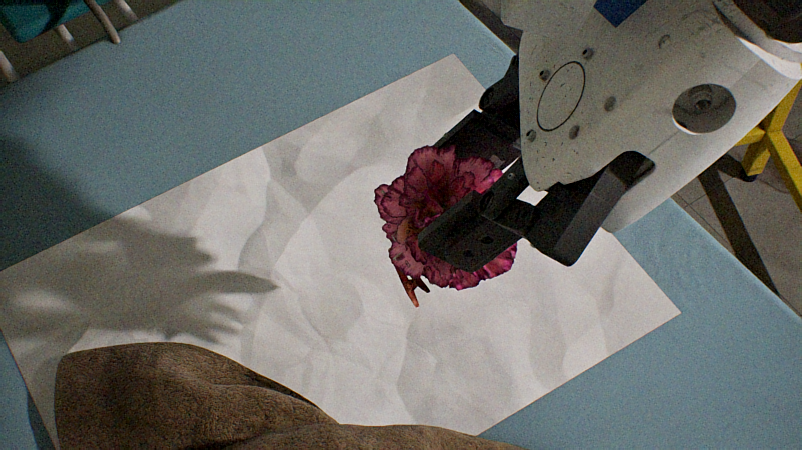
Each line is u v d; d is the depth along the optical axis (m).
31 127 0.610
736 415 0.501
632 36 0.367
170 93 0.621
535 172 0.390
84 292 0.548
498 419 0.503
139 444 0.488
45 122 0.611
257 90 0.620
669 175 0.379
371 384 0.515
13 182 0.588
